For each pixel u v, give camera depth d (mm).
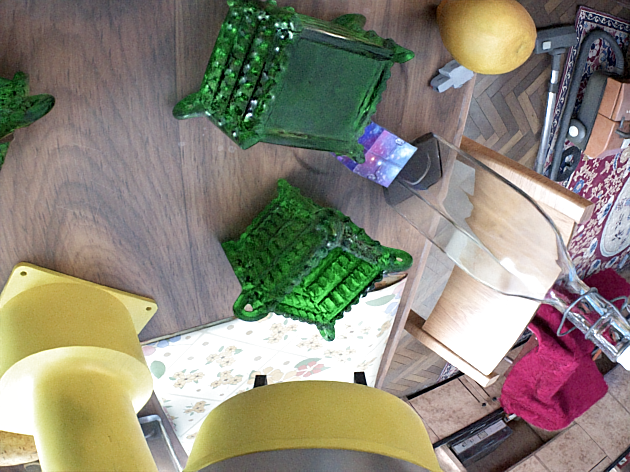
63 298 313
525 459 2406
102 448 241
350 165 343
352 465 85
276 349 507
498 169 513
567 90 1643
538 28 1370
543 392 2465
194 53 272
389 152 344
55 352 275
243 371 508
